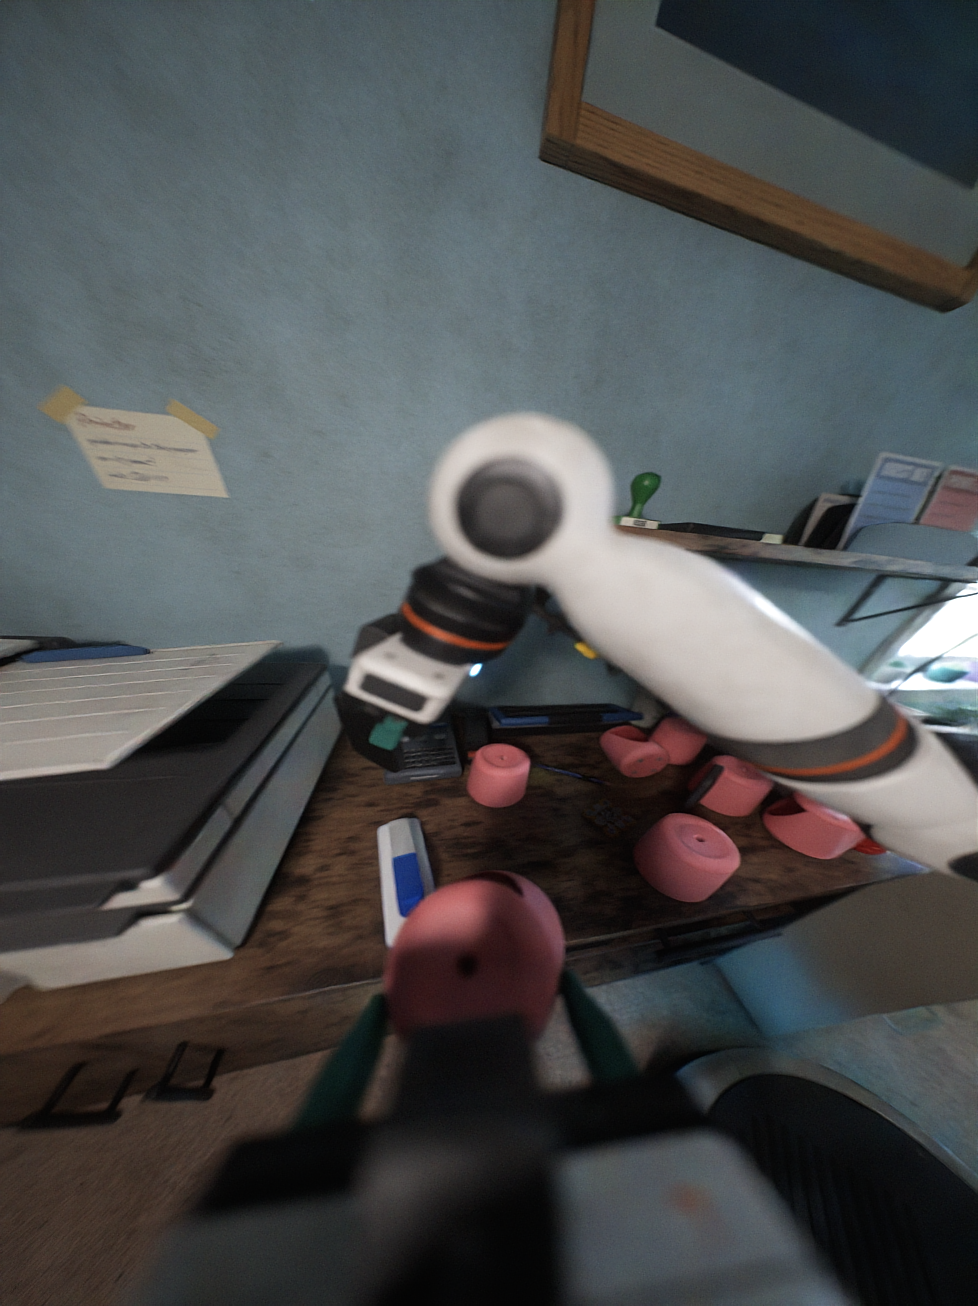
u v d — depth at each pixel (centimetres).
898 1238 37.3
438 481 10.4
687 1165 6.2
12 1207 44.5
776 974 64.7
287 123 26.0
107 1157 48.5
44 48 22.7
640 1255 5.1
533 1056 6.9
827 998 56.4
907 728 14.2
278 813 32.6
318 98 25.6
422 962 14.1
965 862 15.1
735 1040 66.6
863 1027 70.4
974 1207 39.7
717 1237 5.2
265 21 23.5
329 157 27.2
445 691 13.9
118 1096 37.1
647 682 14.9
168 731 29.1
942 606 73.9
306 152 26.9
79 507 38.1
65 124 24.5
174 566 43.5
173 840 19.5
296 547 44.7
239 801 25.9
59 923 18.4
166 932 20.6
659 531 32.1
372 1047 12.0
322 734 45.8
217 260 29.3
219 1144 50.4
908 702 101.1
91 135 24.9
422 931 14.8
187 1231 5.7
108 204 26.7
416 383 36.6
